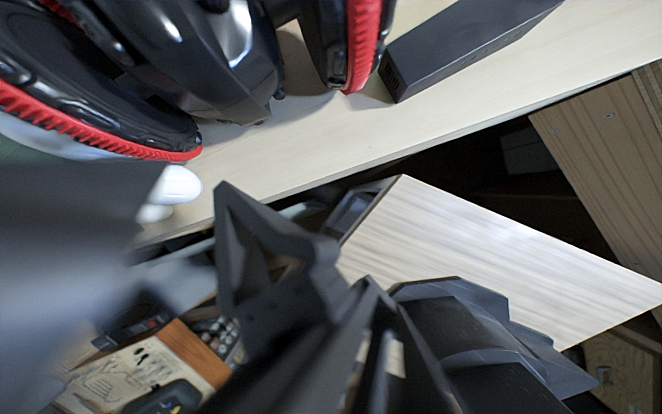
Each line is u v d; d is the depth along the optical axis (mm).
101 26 61
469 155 1027
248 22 67
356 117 140
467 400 144
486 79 123
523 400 129
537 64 118
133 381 410
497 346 149
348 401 1004
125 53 66
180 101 88
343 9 61
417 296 221
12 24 65
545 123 187
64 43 78
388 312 62
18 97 66
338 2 59
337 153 151
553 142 194
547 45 114
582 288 202
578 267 194
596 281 197
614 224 209
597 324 217
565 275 199
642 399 377
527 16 93
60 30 79
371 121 140
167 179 132
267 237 50
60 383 376
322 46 77
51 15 79
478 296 211
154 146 105
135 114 95
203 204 184
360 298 52
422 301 217
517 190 852
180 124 125
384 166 623
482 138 948
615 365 395
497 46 108
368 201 1044
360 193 1033
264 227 52
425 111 134
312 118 144
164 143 108
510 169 973
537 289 209
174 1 54
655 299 197
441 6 113
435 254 207
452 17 96
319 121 144
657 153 143
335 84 100
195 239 946
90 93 79
